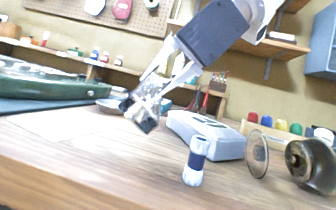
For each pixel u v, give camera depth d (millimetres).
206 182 198
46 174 150
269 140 449
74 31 948
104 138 247
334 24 663
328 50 659
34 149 177
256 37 262
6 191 152
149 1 857
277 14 845
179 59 768
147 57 888
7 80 283
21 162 153
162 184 172
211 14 192
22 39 850
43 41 872
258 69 824
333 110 770
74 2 944
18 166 153
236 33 201
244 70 830
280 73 812
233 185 205
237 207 166
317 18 792
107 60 816
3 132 194
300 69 805
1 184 153
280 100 798
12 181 152
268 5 199
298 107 786
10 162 154
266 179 247
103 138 246
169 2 887
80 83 416
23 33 980
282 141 444
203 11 189
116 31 922
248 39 283
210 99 831
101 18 916
